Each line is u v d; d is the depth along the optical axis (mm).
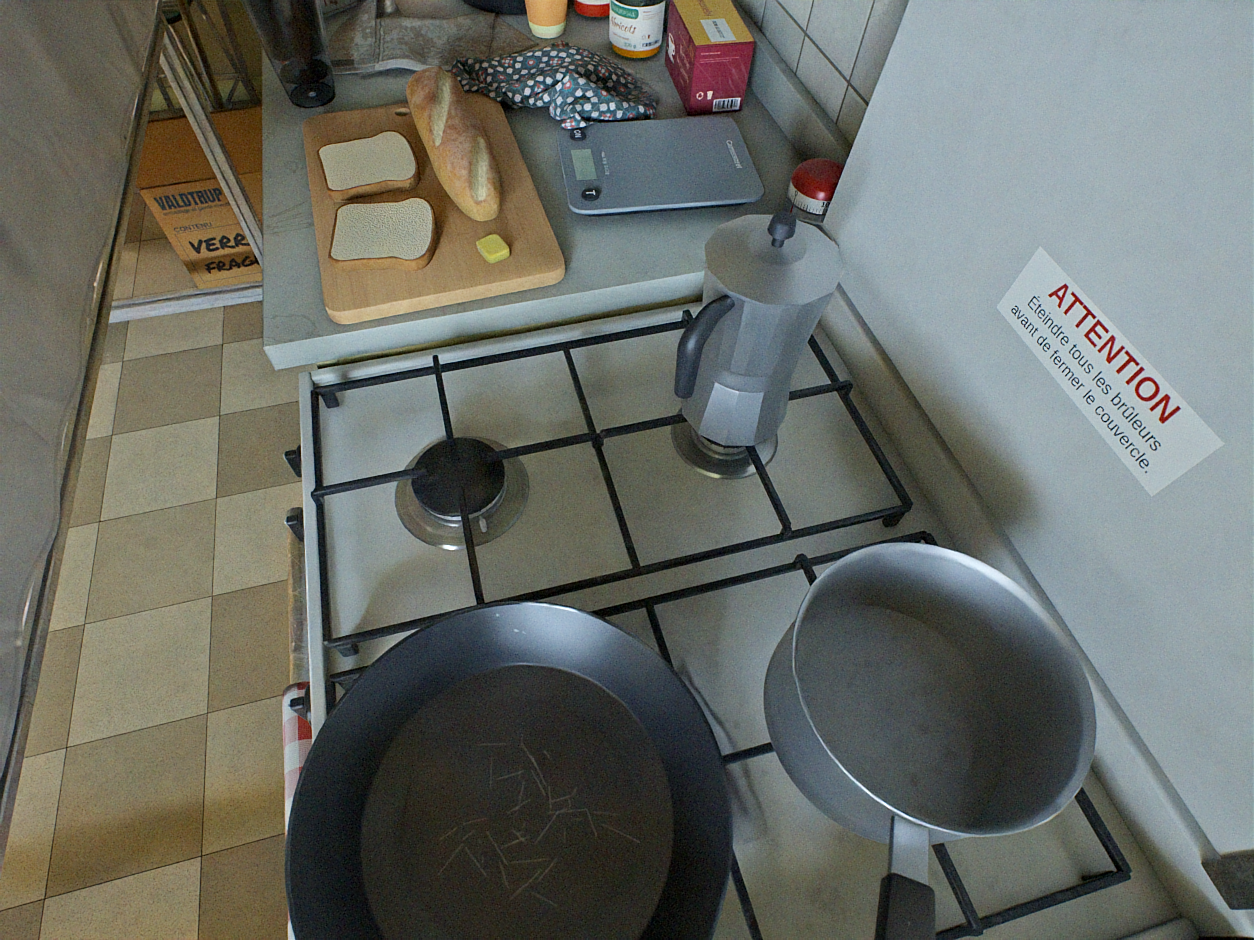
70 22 814
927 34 488
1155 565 395
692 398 555
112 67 895
